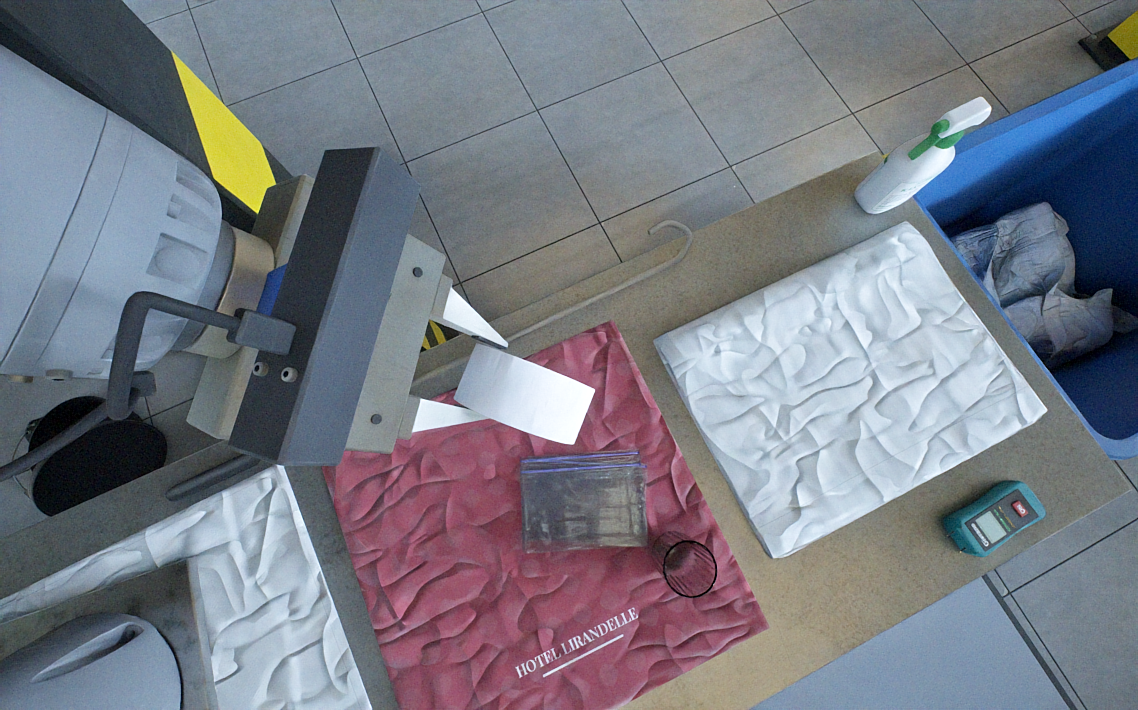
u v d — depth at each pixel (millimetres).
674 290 702
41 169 122
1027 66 1857
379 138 1781
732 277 707
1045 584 1390
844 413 646
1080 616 1369
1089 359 1110
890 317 681
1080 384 989
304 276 159
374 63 1869
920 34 1897
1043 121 881
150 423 1515
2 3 302
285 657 581
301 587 599
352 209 158
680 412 656
